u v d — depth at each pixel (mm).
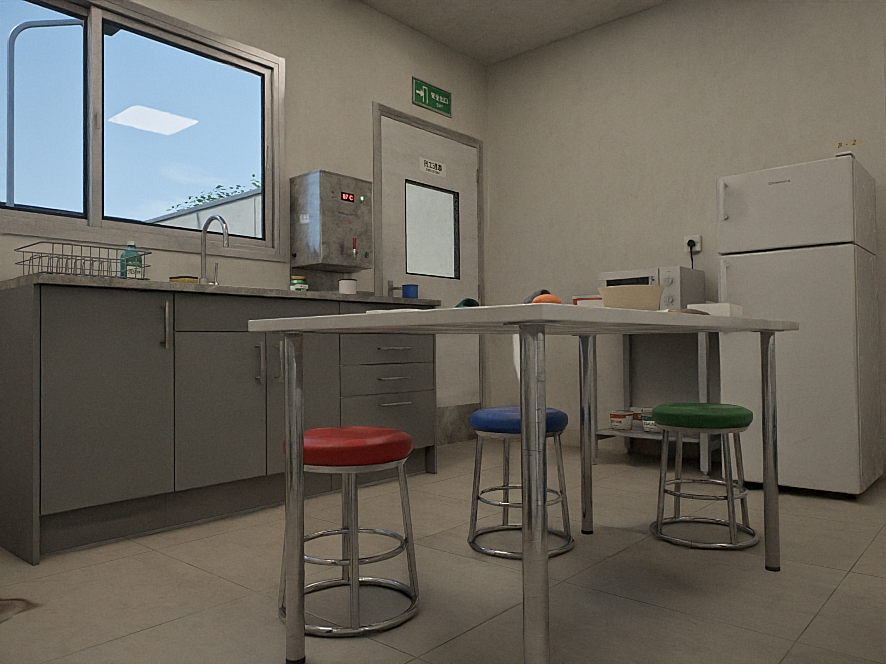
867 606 1689
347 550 1868
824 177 2831
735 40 3710
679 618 1628
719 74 3765
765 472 1971
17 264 2420
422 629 1581
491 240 4811
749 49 3661
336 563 1574
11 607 1745
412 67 4259
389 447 1608
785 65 3541
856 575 1913
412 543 1745
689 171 3872
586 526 2355
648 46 4043
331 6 3766
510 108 4711
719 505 2753
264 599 1781
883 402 3240
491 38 4422
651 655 1436
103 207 2828
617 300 1450
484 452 4181
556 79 4466
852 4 3341
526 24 4234
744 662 1400
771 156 3582
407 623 1616
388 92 4091
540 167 4543
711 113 3793
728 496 2178
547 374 4492
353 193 3513
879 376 3179
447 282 4467
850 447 2759
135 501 2386
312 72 3654
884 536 2291
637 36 4090
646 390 4032
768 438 1964
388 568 2018
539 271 4541
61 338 2155
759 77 3626
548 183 4500
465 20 4173
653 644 1489
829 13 3407
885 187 3243
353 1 3892
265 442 2722
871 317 3049
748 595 1771
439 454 4123
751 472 3012
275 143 3457
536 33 4358
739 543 2165
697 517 2492
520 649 1472
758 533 2276
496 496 2962
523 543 1025
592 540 2282
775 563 1952
